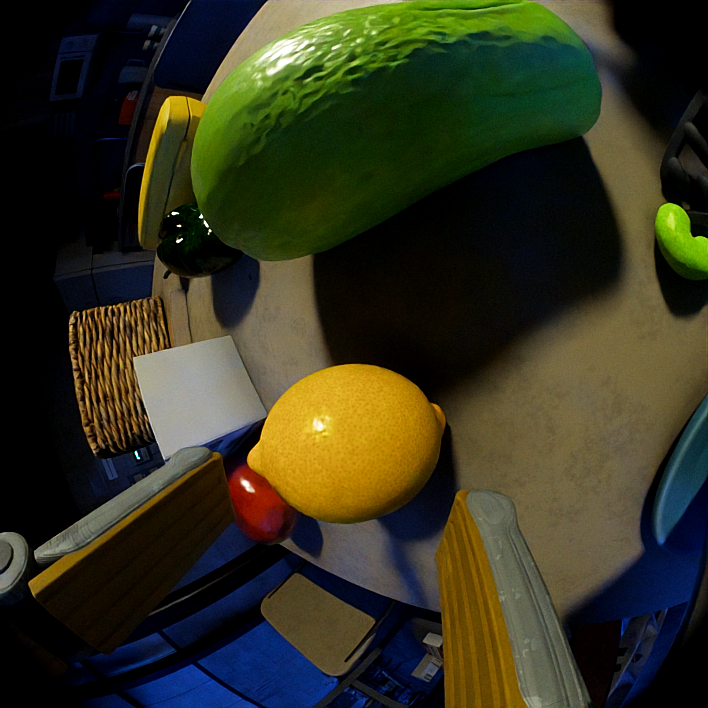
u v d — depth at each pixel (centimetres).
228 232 6.8
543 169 5.3
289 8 7.6
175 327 32.3
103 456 31.9
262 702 121.3
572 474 6.8
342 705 175.4
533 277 6.9
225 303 22.6
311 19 7.4
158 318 48.6
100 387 34.8
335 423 6.5
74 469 156.0
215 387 19.4
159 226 23.8
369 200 5.7
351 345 13.0
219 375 20.1
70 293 140.4
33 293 138.2
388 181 5.1
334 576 203.7
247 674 152.9
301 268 14.2
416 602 14.9
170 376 17.2
